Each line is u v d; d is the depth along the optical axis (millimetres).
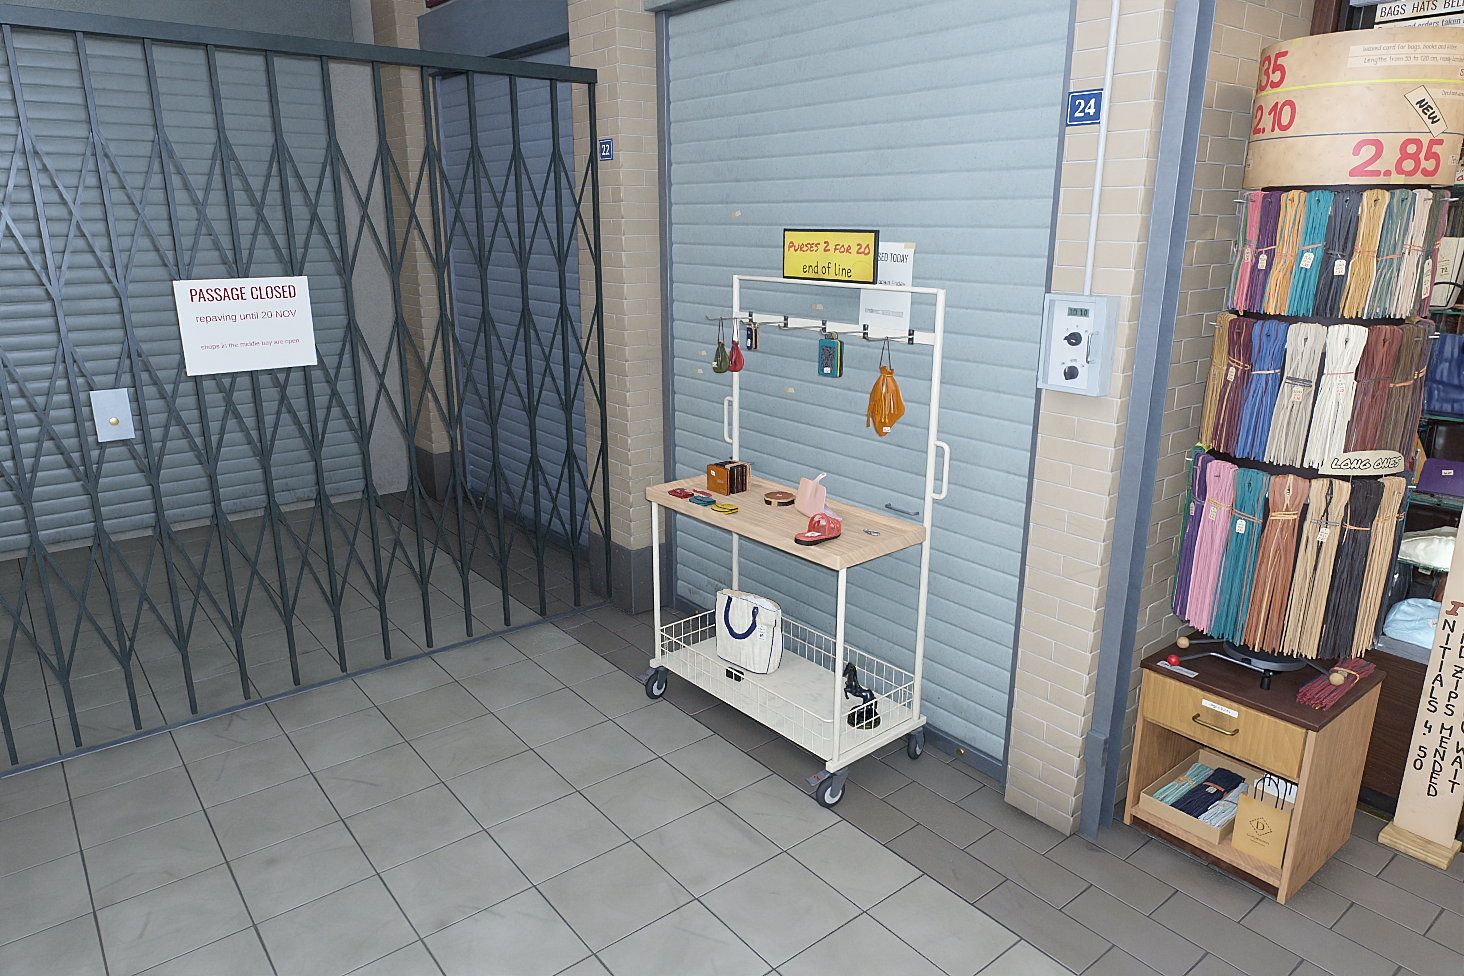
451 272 5542
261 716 3331
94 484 2953
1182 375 2525
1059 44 2402
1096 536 2458
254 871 2542
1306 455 2205
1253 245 2250
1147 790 2738
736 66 3356
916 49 2741
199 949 2271
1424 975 2198
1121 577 2475
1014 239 2595
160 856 2601
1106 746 2590
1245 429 2285
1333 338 2126
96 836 2684
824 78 3048
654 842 2662
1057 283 2423
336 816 2776
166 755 3088
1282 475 2242
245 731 3233
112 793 2884
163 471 5176
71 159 4636
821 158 3108
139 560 4840
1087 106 2277
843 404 3220
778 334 3428
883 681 3137
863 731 2936
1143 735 2670
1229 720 2434
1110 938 2310
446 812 2795
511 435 5325
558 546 5054
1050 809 2722
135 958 2243
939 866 2565
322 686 3539
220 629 4031
